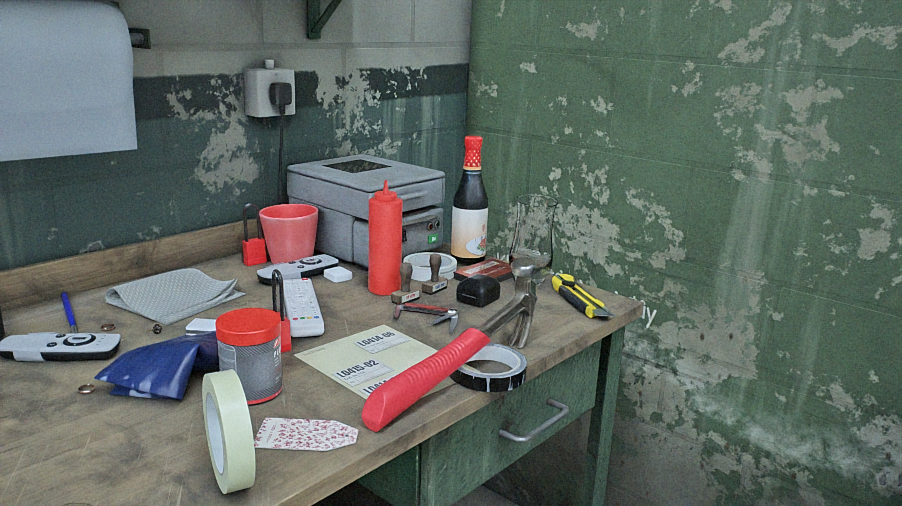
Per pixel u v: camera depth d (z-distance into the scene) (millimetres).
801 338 1407
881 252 1285
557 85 1649
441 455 933
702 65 1424
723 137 1426
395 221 1194
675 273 1553
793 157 1349
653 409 1659
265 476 745
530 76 1691
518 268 1008
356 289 1250
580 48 1591
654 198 1549
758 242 1424
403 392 841
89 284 1203
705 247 1497
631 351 1665
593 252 1678
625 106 1549
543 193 1736
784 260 1398
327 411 869
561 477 1883
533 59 1676
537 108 1697
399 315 1150
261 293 1217
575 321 1152
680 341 1579
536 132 1713
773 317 1435
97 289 1208
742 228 1439
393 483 970
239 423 669
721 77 1405
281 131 1363
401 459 948
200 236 1336
